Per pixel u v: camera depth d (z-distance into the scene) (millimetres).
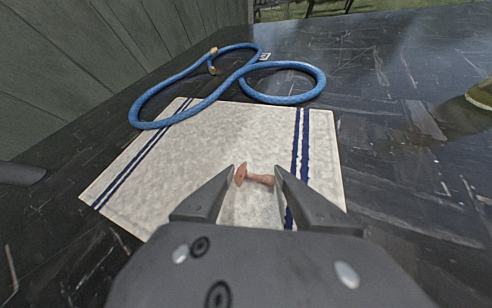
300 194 80
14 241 160
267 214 131
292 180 101
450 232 105
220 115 241
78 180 204
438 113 174
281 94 257
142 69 567
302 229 65
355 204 127
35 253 147
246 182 155
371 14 465
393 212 119
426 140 155
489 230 103
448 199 118
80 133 289
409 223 113
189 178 170
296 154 167
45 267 137
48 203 187
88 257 136
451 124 162
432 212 115
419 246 103
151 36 557
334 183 138
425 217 113
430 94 197
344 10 2844
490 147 139
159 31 579
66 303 117
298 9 3820
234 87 304
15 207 192
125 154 218
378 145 160
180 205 73
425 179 131
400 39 317
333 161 153
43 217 174
